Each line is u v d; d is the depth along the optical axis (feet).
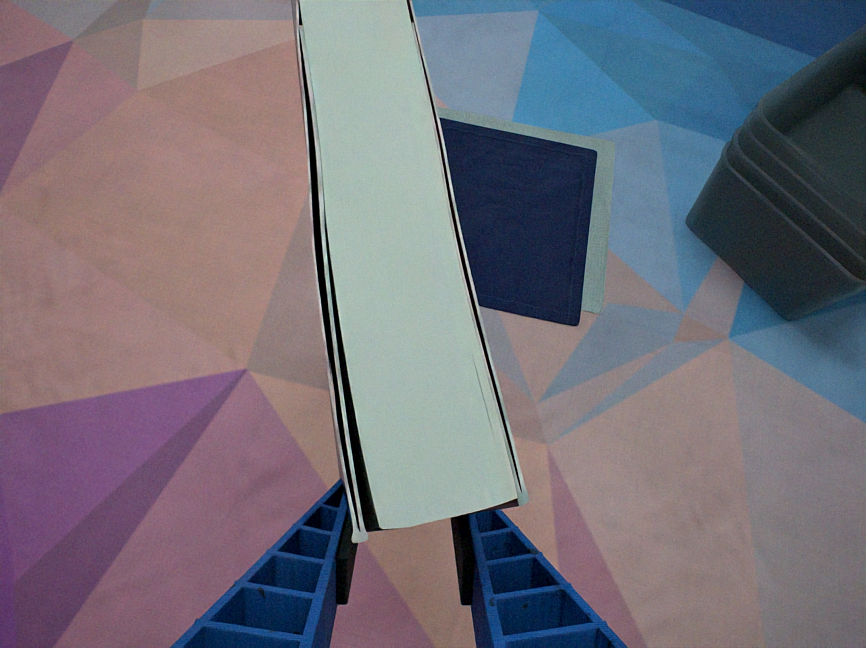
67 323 1.278
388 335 0.276
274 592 0.287
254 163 1.481
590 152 1.568
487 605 0.282
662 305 1.407
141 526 1.128
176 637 1.059
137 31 1.628
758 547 1.199
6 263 1.323
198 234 1.389
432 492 0.255
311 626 0.262
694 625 1.132
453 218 0.308
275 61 1.622
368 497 0.278
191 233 1.389
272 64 1.617
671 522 1.206
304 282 1.360
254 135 1.516
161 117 1.517
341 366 0.340
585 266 1.430
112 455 1.176
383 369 0.271
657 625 1.127
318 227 0.513
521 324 1.359
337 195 0.297
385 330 0.277
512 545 0.358
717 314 1.409
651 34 1.778
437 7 1.754
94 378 1.235
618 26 1.781
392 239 0.294
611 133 1.609
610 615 1.128
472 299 0.293
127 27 1.631
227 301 1.327
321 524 0.385
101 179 1.429
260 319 1.315
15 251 1.336
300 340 1.303
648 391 1.317
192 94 1.554
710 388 1.331
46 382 1.224
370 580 1.121
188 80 1.572
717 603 1.150
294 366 1.278
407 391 0.269
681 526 1.204
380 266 0.288
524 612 0.293
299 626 0.287
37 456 1.164
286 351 1.290
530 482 1.217
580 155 1.561
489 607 0.280
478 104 1.615
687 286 1.433
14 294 1.295
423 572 1.133
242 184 1.454
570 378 1.315
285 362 1.280
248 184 1.455
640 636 1.117
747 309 1.420
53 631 1.048
